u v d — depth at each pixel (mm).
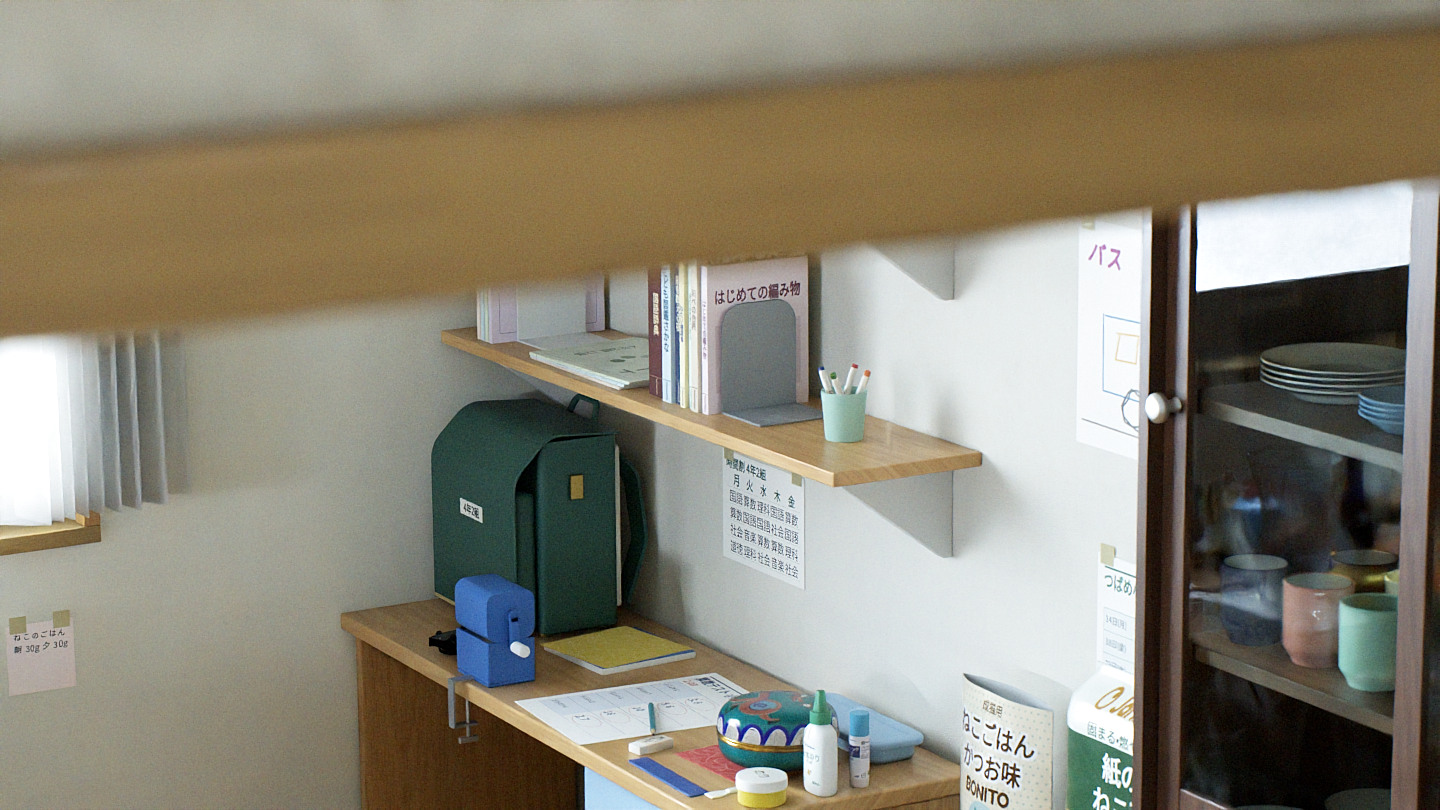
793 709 4353
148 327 502
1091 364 4058
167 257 501
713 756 4457
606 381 4735
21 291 493
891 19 558
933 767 4388
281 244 508
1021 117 557
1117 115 565
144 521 5029
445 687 5245
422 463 5196
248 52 514
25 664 4992
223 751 5149
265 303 509
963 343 4294
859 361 4514
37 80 501
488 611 4754
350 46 520
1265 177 579
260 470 5089
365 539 5181
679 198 534
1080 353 4075
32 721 5015
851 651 4615
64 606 5002
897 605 4500
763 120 538
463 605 4817
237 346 5038
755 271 4522
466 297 523
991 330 4236
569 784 5366
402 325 5140
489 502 4988
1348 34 583
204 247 504
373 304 517
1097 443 4066
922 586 4442
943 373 4341
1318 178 584
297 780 5209
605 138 527
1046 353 4139
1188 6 581
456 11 526
